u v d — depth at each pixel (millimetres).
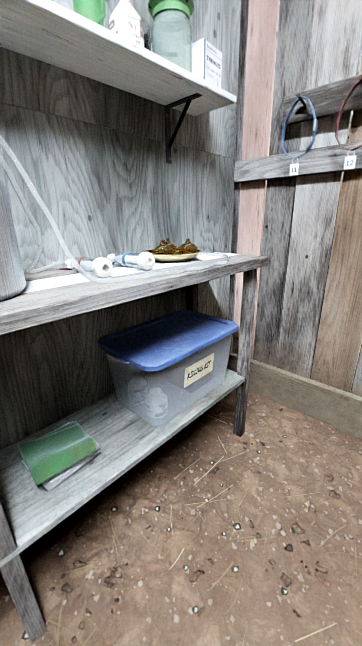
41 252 784
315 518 925
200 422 1383
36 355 839
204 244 1297
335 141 1066
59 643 651
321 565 796
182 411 973
